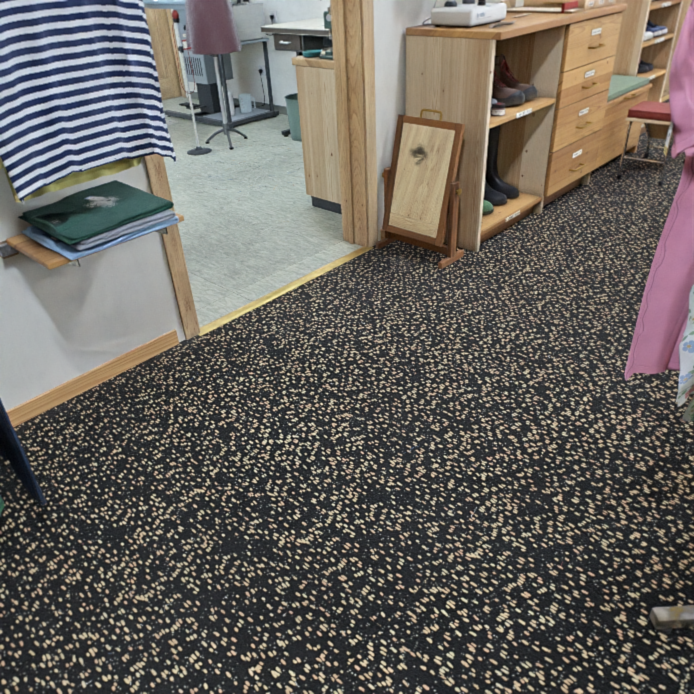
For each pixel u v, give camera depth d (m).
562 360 2.031
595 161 3.352
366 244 2.864
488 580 1.346
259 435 1.790
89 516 1.560
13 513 1.581
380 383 1.974
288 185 3.696
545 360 2.036
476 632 1.246
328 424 1.817
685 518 1.461
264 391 1.969
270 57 5.148
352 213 2.827
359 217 2.817
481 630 1.249
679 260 0.966
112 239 1.561
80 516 1.561
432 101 2.581
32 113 1.352
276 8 4.865
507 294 2.427
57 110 1.366
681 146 0.875
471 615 1.278
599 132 3.255
